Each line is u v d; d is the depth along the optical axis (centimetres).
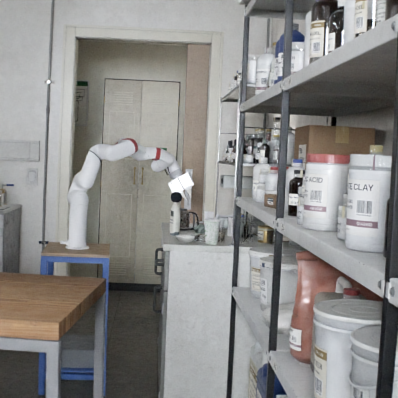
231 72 528.9
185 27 524.7
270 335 215.2
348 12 161.8
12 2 515.0
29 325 132.4
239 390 332.1
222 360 330.8
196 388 330.7
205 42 525.0
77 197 384.6
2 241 457.3
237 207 319.0
